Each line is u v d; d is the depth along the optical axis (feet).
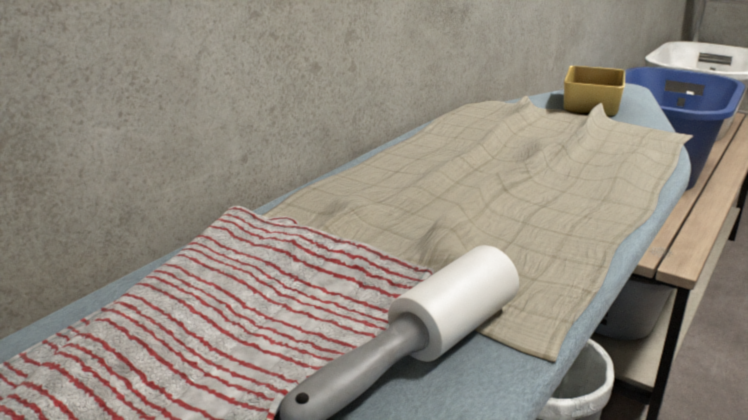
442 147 2.855
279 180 2.660
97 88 1.885
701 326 6.385
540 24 4.528
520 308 1.738
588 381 4.600
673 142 2.883
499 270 1.633
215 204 2.397
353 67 2.879
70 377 1.373
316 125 2.768
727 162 6.143
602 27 5.728
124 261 2.121
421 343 1.485
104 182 1.985
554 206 2.305
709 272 6.440
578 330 1.663
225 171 2.397
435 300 1.496
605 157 2.720
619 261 1.961
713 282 7.110
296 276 1.846
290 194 2.433
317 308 1.733
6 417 1.262
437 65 3.485
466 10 3.598
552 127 3.082
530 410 1.424
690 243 4.717
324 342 1.600
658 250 4.631
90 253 2.006
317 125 2.774
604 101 3.197
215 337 1.600
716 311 6.611
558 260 1.964
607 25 5.837
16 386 1.458
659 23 7.517
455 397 1.437
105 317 1.561
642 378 5.038
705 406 5.374
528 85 4.623
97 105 1.899
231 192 2.450
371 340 1.452
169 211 2.226
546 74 4.865
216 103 2.278
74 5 1.762
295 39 2.527
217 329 1.622
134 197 2.091
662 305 5.265
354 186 2.482
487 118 3.220
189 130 2.209
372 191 2.410
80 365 1.407
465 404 1.416
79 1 1.771
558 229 2.147
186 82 2.147
